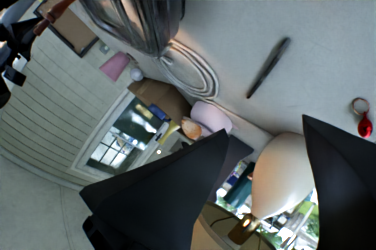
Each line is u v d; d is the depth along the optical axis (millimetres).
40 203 903
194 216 61
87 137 1574
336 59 58
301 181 134
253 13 86
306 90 108
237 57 147
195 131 349
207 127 350
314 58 76
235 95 225
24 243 339
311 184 132
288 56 96
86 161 1623
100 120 1612
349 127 81
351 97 63
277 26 81
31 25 143
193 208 61
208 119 330
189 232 58
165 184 53
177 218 54
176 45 202
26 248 314
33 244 420
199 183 65
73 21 955
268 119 210
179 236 54
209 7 108
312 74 88
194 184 63
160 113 508
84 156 1580
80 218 1234
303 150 148
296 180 138
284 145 171
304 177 134
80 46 1136
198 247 127
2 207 384
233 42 131
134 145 2029
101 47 1284
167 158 63
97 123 1606
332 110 93
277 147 178
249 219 170
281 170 155
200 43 168
